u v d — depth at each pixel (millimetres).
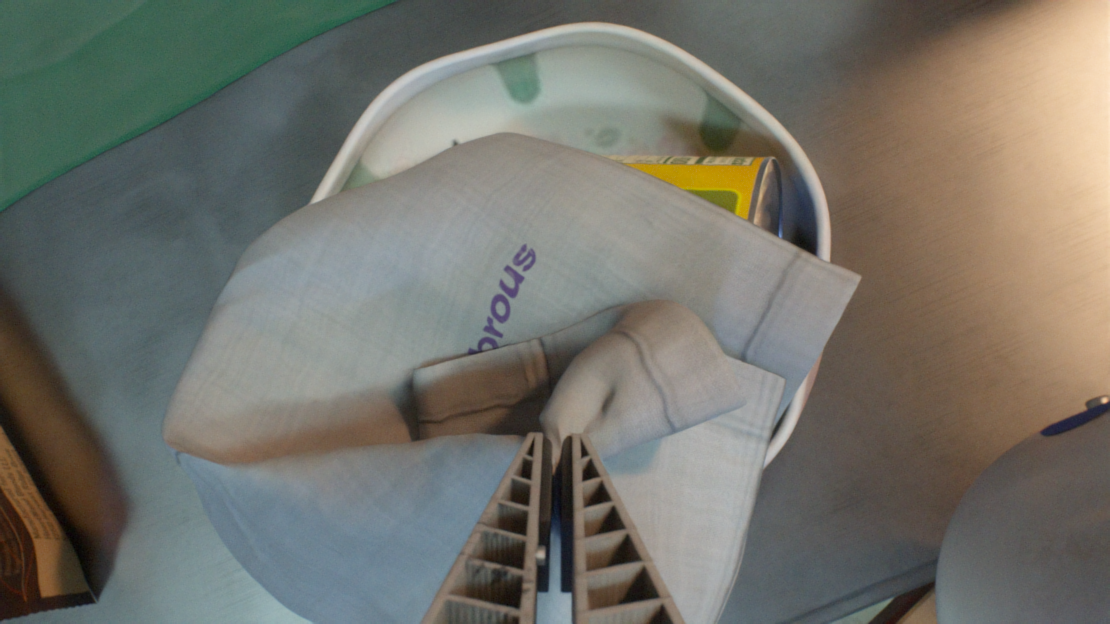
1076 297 308
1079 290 309
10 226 386
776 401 228
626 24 359
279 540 239
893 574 299
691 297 226
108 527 348
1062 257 312
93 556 347
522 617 116
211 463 236
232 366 274
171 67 389
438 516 205
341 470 217
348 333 267
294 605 270
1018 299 311
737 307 224
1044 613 178
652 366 185
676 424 184
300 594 262
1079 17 329
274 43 383
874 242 324
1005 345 309
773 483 311
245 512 240
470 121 328
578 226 238
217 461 237
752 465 227
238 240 366
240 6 390
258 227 366
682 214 233
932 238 321
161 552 342
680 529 216
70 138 389
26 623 345
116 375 362
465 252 250
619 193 241
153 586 340
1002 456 222
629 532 139
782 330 223
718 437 225
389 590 236
